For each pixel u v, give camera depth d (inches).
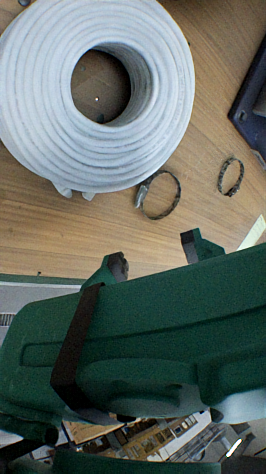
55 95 4.63
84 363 3.78
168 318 3.68
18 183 7.54
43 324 5.03
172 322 3.58
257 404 2.20
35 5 3.10
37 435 3.18
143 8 3.93
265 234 22.81
